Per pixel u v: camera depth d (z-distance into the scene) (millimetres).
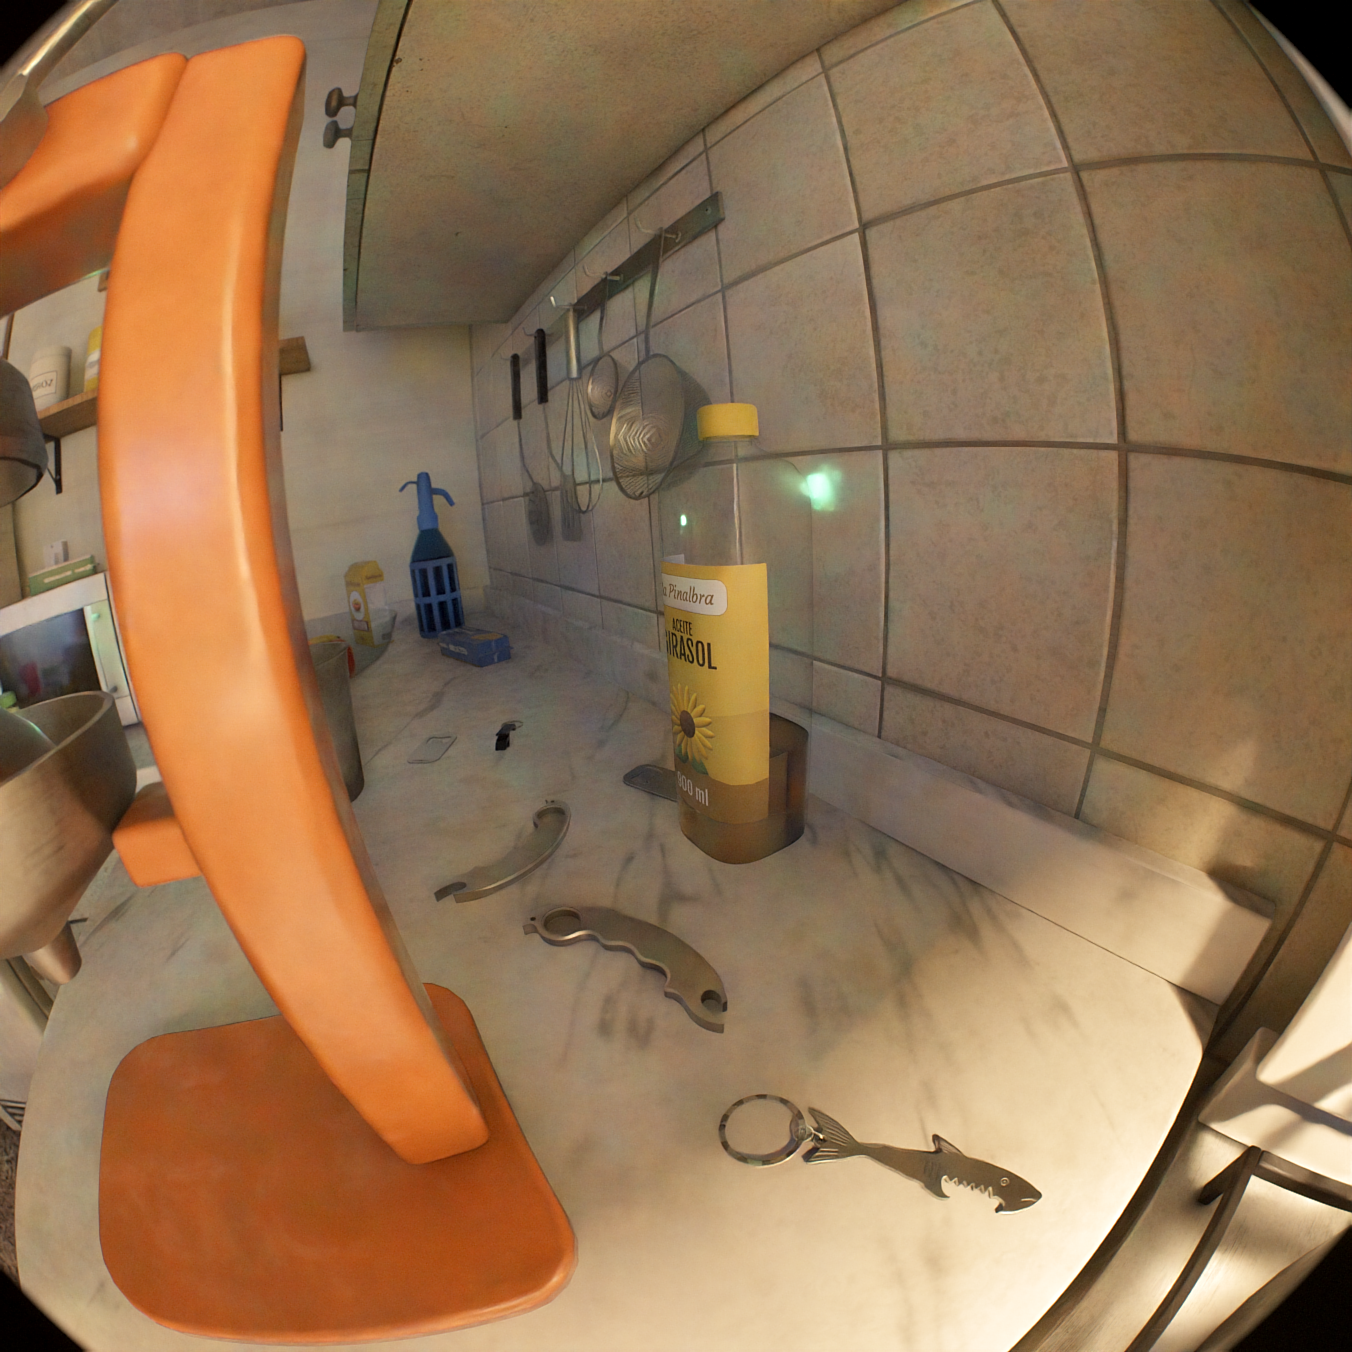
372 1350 57
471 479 1212
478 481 1222
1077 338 182
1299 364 85
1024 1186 107
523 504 952
